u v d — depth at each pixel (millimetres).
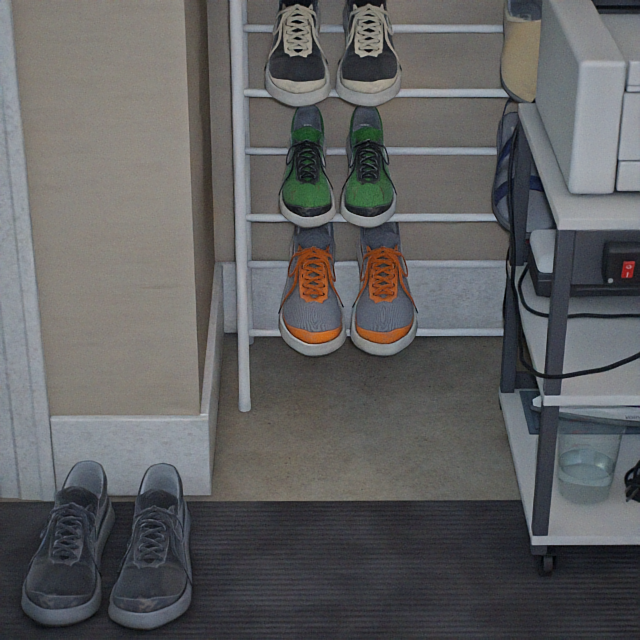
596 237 2038
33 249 2303
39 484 2497
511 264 2377
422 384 2823
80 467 2418
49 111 2206
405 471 2587
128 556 2288
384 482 2560
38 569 2267
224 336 2968
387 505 2493
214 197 2847
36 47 2160
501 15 2687
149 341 2391
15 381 2404
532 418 2537
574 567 2360
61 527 2299
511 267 2374
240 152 2502
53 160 2243
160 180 2261
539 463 2203
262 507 2486
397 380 2835
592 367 2219
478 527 2445
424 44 2711
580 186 2069
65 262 2323
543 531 2258
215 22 2686
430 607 2278
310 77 2453
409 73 2736
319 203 2575
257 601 2287
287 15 2491
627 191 2084
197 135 2413
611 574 2346
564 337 2108
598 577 2340
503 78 2498
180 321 2375
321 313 2672
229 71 2729
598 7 2280
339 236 2889
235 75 2439
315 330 2646
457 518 2465
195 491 2512
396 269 2707
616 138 2038
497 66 2732
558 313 2090
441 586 2319
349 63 2480
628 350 2262
